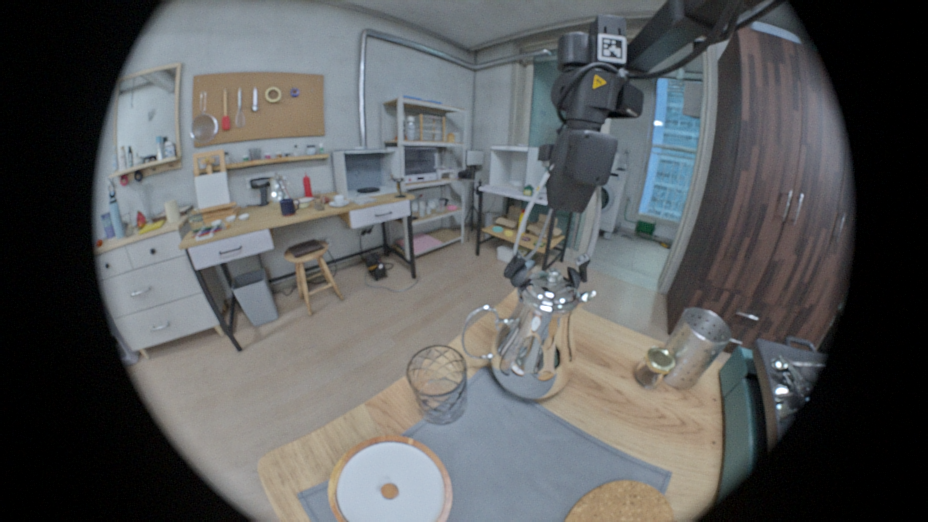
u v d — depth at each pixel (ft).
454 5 4.475
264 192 3.681
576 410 0.852
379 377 2.925
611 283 5.671
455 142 6.594
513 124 7.295
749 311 2.317
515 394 0.906
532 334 0.861
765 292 2.087
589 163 0.631
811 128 1.071
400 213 4.811
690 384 0.786
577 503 0.403
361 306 4.484
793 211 1.634
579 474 0.537
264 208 3.576
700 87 5.051
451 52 6.787
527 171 5.859
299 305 4.170
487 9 4.630
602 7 3.763
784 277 1.790
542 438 0.730
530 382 0.839
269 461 0.406
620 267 6.525
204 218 2.576
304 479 0.404
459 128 8.057
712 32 0.239
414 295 5.042
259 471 0.334
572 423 0.787
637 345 1.213
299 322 3.701
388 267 6.157
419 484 0.499
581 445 0.669
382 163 5.739
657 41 0.439
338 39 4.153
